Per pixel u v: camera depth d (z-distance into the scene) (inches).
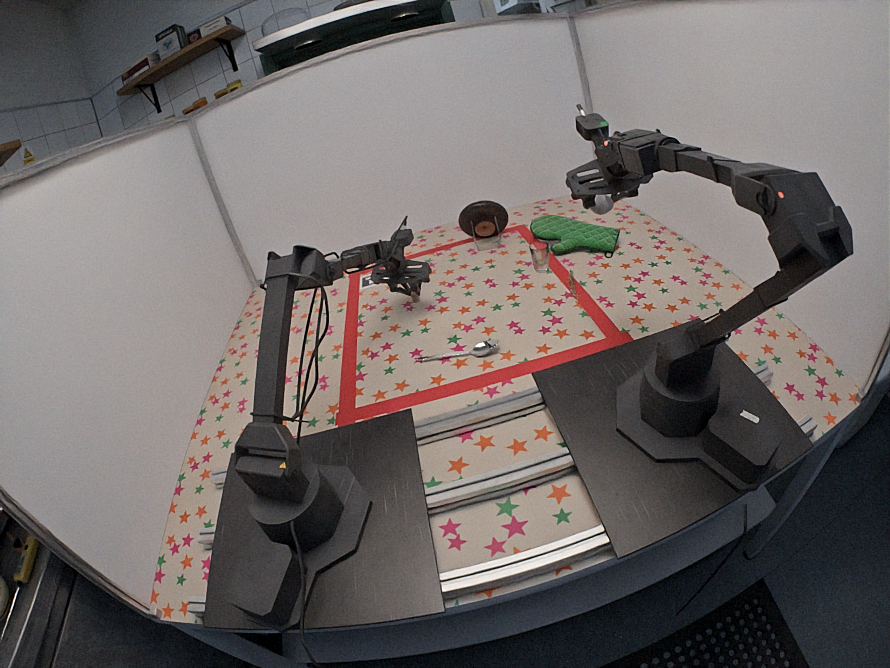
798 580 28.98
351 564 20.27
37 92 33.04
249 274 58.72
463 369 33.56
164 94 54.11
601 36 39.56
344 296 49.06
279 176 52.14
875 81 10.30
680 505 18.11
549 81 49.57
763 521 31.78
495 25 44.02
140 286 31.35
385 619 17.28
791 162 21.15
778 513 29.02
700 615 32.26
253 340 46.31
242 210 53.71
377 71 46.20
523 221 54.85
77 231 22.44
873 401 33.50
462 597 18.87
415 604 17.74
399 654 31.43
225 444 32.63
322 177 53.45
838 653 19.39
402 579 19.05
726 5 18.52
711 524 33.35
